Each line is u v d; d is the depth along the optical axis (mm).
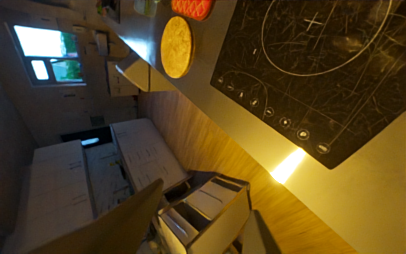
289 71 197
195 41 343
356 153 157
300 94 192
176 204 1175
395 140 128
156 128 3005
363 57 134
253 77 242
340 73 153
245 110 275
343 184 172
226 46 271
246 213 1252
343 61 148
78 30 2075
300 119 199
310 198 210
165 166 2227
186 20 353
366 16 124
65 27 1987
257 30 219
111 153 2687
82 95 2795
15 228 1319
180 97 1987
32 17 1599
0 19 1474
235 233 1109
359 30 131
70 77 5932
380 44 121
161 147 2533
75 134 3326
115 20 929
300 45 179
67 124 2906
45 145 2794
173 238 870
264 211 1259
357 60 139
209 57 319
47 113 2500
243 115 280
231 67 273
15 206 1424
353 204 166
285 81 204
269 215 1223
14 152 1778
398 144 126
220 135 1516
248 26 229
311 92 181
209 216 976
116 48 2717
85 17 1948
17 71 1854
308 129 193
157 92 2578
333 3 142
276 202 1145
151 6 485
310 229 953
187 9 326
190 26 346
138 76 1170
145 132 2716
